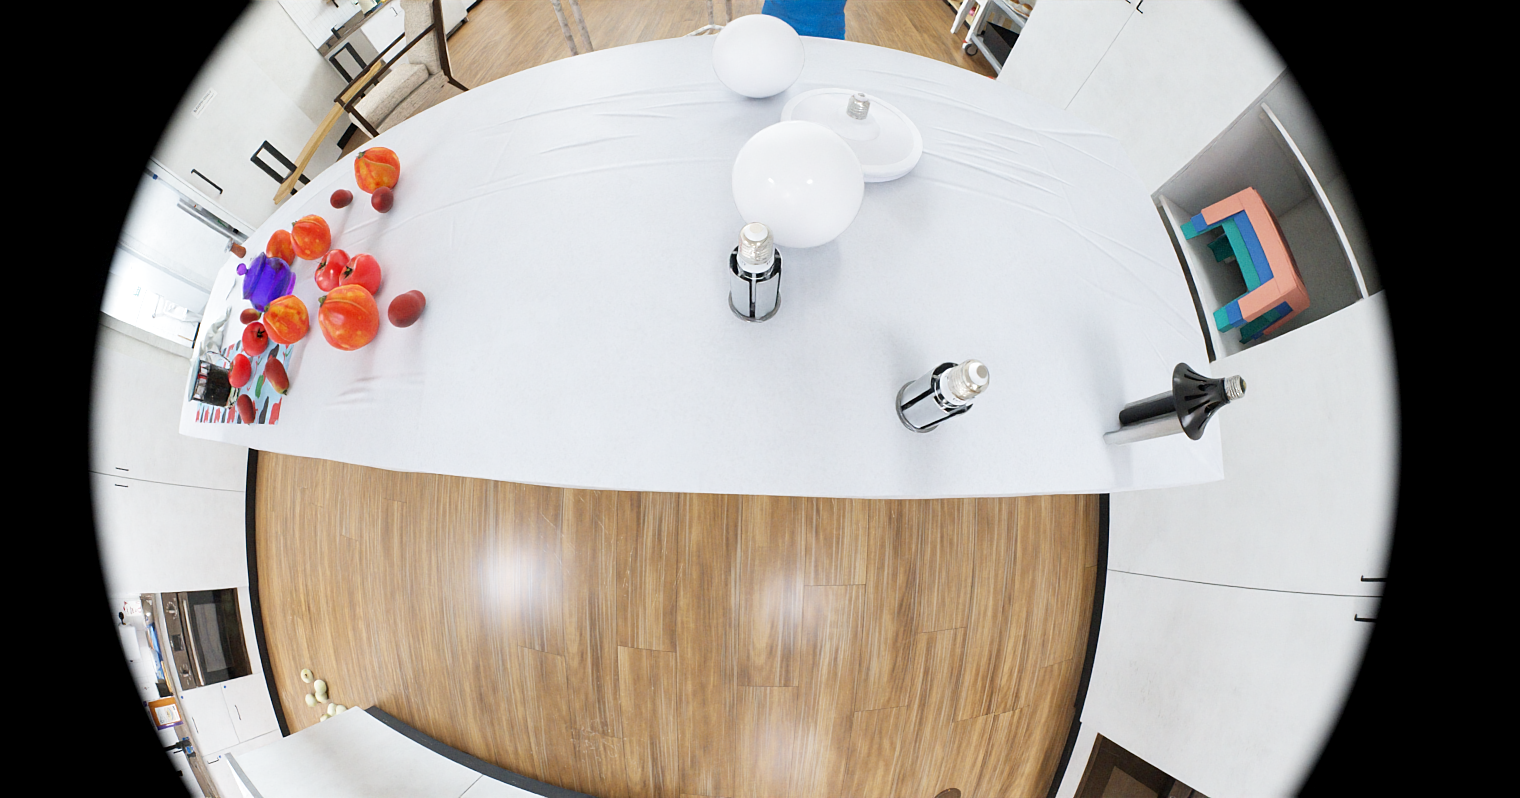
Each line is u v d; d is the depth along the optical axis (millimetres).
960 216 374
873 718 973
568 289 364
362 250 395
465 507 1086
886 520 1067
